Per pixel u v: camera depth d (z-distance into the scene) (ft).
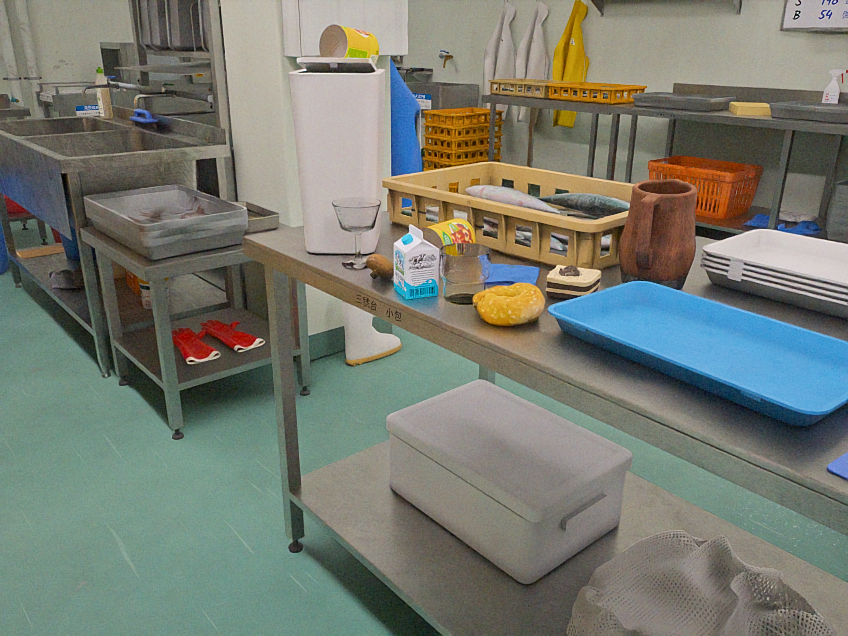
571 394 3.114
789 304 3.948
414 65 23.964
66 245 11.849
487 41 21.277
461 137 19.455
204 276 11.293
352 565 6.044
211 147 9.306
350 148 4.533
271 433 8.047
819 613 4.556
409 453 5.589
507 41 20.412
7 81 21.027
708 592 4.860
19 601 5.636
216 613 5.531
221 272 11.456
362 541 5.329
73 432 8.040
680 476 7.305
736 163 15.694
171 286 10.731
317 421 8.304
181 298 10.242
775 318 3.750
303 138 4.517
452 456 5.209
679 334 3.522
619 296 3.845
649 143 17.989
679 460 7.583
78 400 8.745
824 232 13.995
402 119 9.953
